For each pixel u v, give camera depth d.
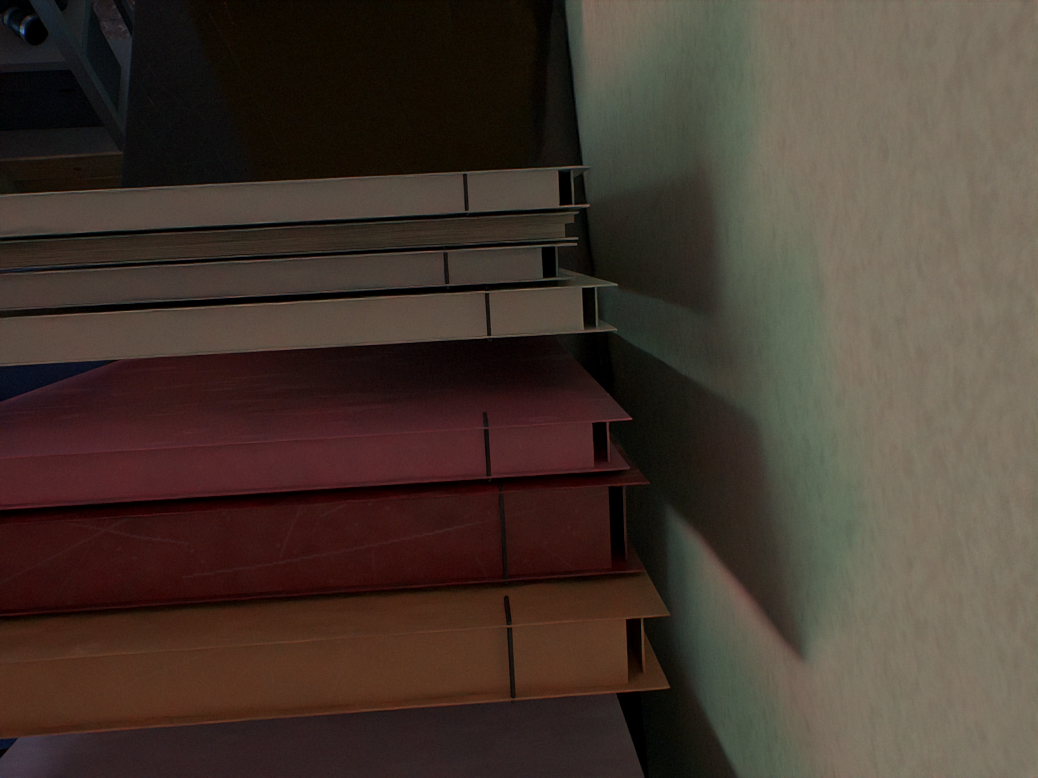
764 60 0.279
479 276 0.343
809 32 0.243
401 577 0.305
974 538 0.177
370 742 0.388
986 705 0.176
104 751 0.392
